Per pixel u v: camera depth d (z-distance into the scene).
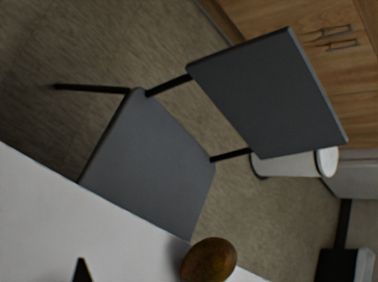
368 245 2.848
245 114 0.879
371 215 2.960
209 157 1.079
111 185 0.815
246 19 1.709
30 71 1.148
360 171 2.448
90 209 0.448
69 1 1.264
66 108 1.242
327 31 1.609
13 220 0.374
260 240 2.130
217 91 0.838
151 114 0.917
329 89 1.975
